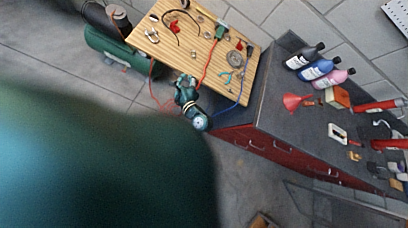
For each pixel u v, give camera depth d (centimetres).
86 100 8.2
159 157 6.8
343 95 87.2
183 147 8.5
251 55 87.0
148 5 93.7
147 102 129.3
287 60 77.4
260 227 136.5
